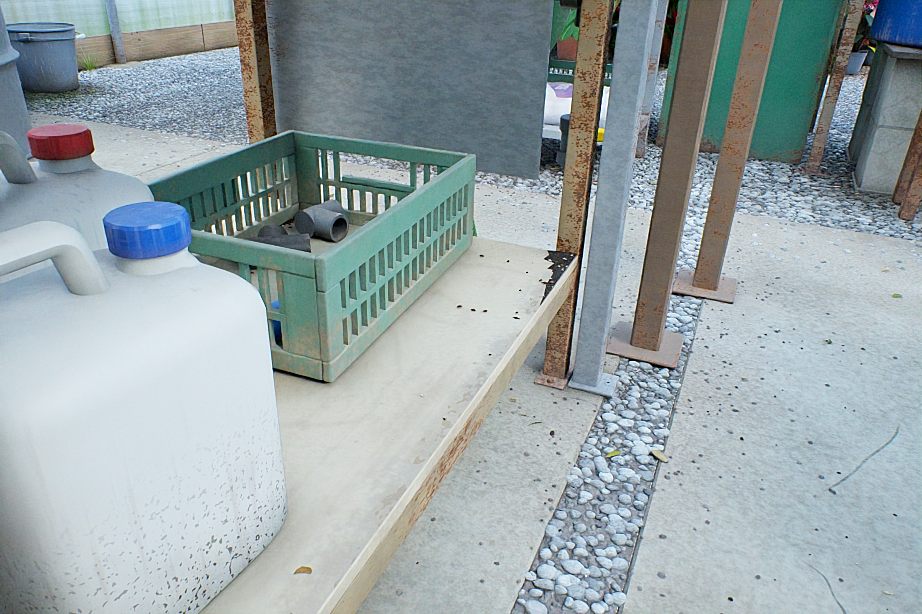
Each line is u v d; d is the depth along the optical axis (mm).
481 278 928
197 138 2370
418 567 771
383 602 729
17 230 359
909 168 1936
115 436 355
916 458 968
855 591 761
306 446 609
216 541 447
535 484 896
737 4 2204
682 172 1051
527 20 961
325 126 1162
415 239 821
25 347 345
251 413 448
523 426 1004
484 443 967
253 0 1055
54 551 355
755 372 1155
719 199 1337
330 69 1114
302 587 476
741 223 1794
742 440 992
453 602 731
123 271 424
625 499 878
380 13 1041
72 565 362
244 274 668
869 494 900
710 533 830
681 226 1088
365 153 1005
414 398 678
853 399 1093
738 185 1312
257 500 476
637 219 1795
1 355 342
